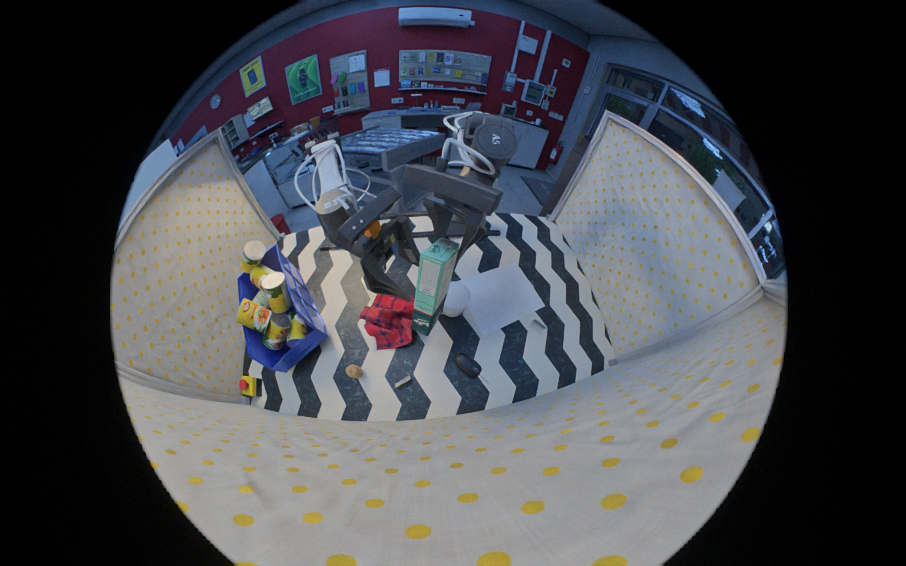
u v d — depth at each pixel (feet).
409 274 2.176
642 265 1.421
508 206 6.717
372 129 4.920
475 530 0.168
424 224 2.568
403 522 0.198
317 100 3.878
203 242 0.797
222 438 0.264
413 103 5.507
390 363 1.725
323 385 1.539
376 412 1.504
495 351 1.863
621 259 1.732
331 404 1.470
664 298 1.156
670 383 0.409
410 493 0.324
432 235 2.443
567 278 2.384
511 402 1.643
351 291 2.019
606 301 2.079
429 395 1.628
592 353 1.916
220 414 0.515
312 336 1.444
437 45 2.641
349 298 1.979
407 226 1.049
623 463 0.200
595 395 0.906
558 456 0.387
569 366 1.833
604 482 0.178
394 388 1.625
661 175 0.800
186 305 0.615
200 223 0.687
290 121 4.210
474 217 0.782
